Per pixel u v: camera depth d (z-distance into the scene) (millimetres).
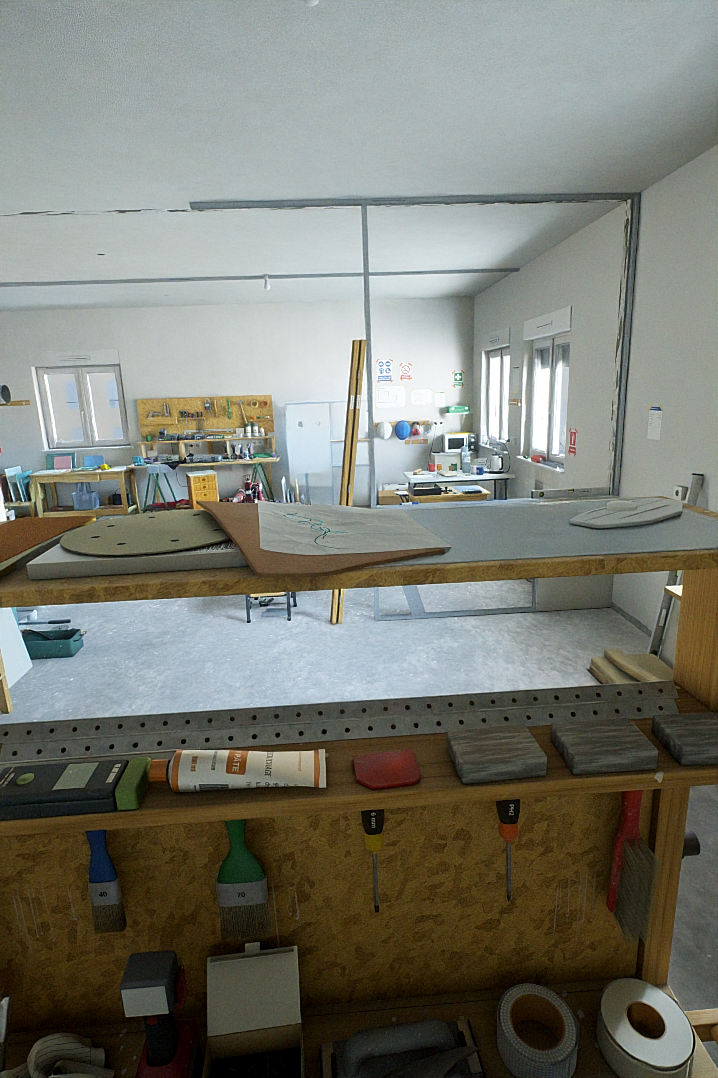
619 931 929
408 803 648
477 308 7918
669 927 914
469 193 3722
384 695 3375
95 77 2215
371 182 3455
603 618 4344
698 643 795
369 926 897
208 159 3025
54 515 7927
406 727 753
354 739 745
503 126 2773
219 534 659
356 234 4598
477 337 7993
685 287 3418
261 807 638
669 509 766
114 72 2186
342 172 3278
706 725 701
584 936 928
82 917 862
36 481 7795
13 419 8089
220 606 4897
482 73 2294
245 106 2483
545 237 4927
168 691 3517
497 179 3487
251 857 795
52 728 796
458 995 936
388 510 854
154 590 571
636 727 703
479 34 2038
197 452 8348
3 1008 830
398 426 8293
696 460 3398
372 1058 839
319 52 2108
